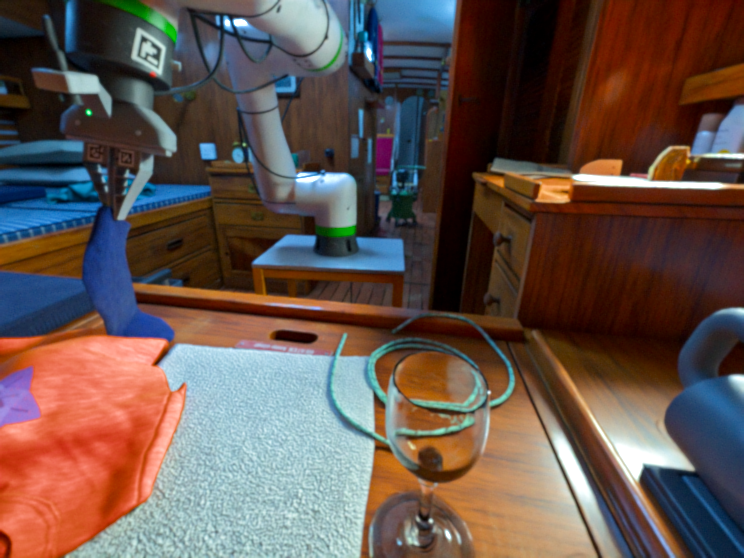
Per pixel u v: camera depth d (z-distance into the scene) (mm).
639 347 487
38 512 249
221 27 438
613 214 464
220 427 337
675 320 495
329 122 1849
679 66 853
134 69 356
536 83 1309
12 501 251
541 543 244
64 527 243
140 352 423
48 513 250
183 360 440
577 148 957
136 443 302
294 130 1900
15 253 958
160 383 370
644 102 892
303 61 624
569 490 287
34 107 2164
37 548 229
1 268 932
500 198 700
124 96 364
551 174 844
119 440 305
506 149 1690
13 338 461
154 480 277
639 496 250
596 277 495
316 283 2070
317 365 432
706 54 835
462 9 936
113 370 355
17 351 451
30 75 2092
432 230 3449
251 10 368
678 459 311
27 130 2232
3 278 593
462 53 1004
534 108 1327
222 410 359
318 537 242
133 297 467
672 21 826
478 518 260
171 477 286
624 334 517
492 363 448
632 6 831
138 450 294
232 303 577
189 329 524
